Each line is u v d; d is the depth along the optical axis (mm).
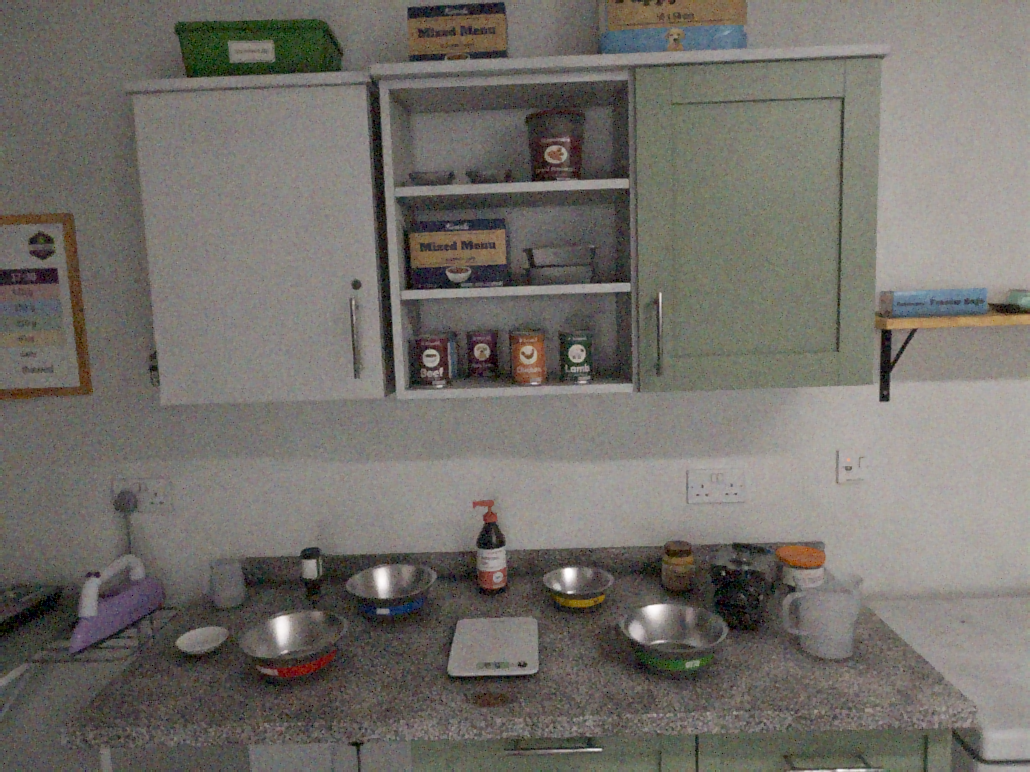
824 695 1197
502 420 1735
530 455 1744
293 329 1464
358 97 1406
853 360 1416
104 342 1725
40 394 1727
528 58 1343
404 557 1760
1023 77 1621
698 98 1359
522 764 1234
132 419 1747
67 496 1773
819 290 1408
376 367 1471
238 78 1393
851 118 1360
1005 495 1740
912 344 1698
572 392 1452
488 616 1538
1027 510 1744
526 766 1234
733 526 1759
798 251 1399
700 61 1341
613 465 1744
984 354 1699
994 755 1181
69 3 1631
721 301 1413
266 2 1624
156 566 1792
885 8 1607
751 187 1386
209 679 1317
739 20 1413
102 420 1748
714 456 1738
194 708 1223
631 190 1401
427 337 1472
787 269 1404
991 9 1605
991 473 1734
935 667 1382
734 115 1370
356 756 1848
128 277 1705
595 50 1627
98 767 1862
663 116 1364
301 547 1781
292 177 1427
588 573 1645
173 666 1370
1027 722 1201
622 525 1762
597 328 1686
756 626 1438
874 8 1608
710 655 1264
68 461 1762
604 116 1627
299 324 1462
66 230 1679
